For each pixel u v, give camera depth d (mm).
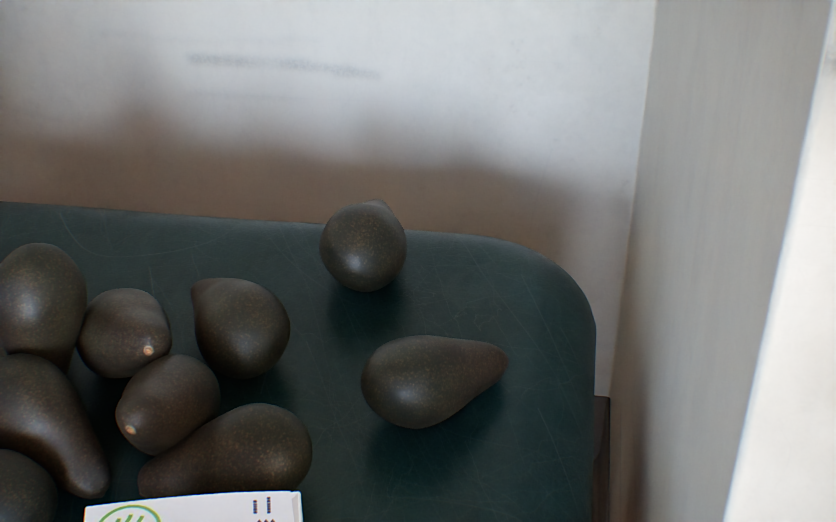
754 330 535
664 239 972
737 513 575
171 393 828
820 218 475
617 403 1375
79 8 1279
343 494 863
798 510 569
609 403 1502
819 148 457
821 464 551
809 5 464
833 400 528
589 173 1327
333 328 993
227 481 814
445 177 1351
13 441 842
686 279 803
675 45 992
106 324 893
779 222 495
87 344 905
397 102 1303
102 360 897
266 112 1328
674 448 799
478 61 1264
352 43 1268
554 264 1072
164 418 813
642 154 1271
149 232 1087
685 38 917
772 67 536
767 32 555
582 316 1026
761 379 526
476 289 1028
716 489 608
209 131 1351
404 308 1010
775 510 571
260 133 1345
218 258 1060
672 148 959
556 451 901
